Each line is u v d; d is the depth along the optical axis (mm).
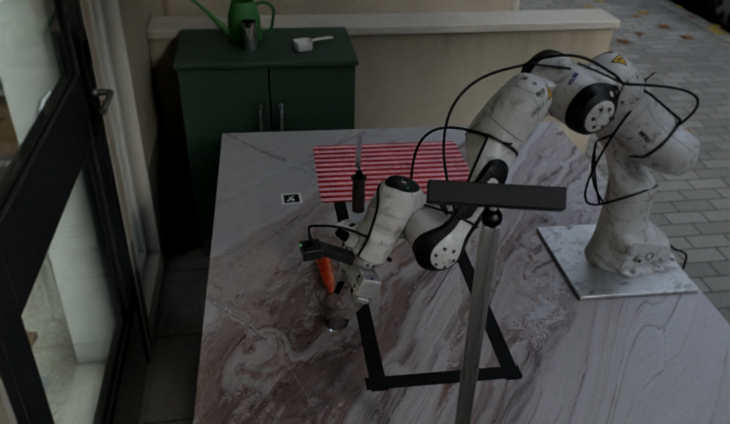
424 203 1399
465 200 842
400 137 2351
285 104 2645
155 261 2758
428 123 3250
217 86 2565
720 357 1489
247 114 2643
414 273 1705
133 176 2612
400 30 2972
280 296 1615
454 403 1355
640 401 1376
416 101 3179
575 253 1779
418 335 1516
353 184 1891
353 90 2658
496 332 1532
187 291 2762
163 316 2633
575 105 1302
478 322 958
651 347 1508
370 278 1405
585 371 1440
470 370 1007
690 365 1465
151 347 2491
